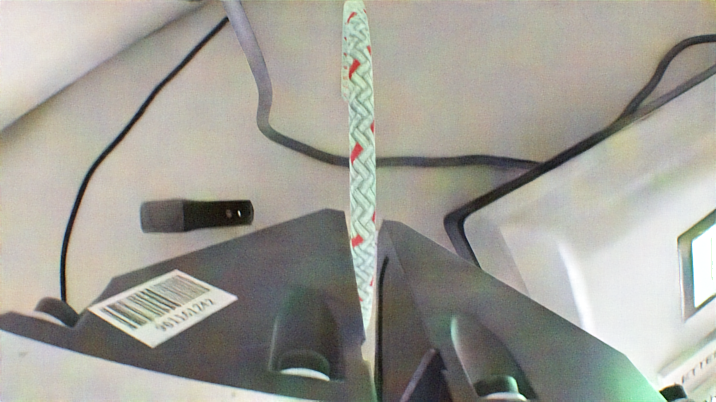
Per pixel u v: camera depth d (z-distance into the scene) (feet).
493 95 1.054
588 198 0.513
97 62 1.023
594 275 0.468
